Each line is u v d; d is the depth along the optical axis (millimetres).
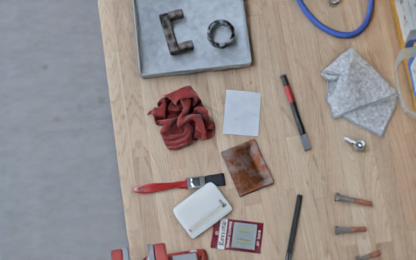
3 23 3492
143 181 2385
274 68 2470
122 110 2440
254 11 2517
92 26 3485
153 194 2375
